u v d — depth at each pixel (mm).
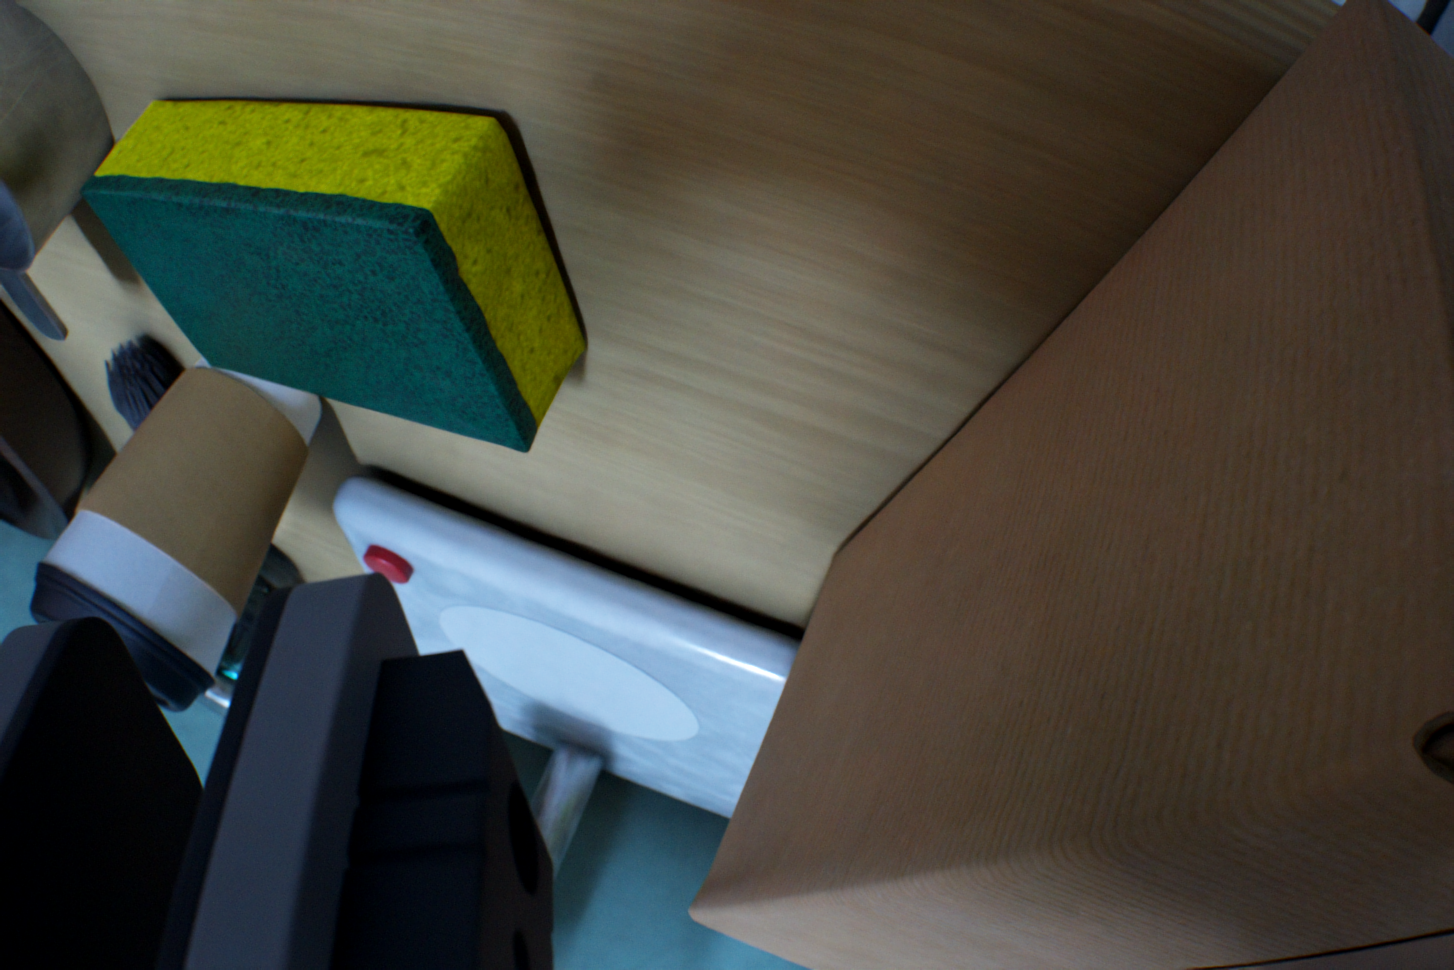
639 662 339
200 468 273
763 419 238
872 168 163
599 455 282
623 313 223
